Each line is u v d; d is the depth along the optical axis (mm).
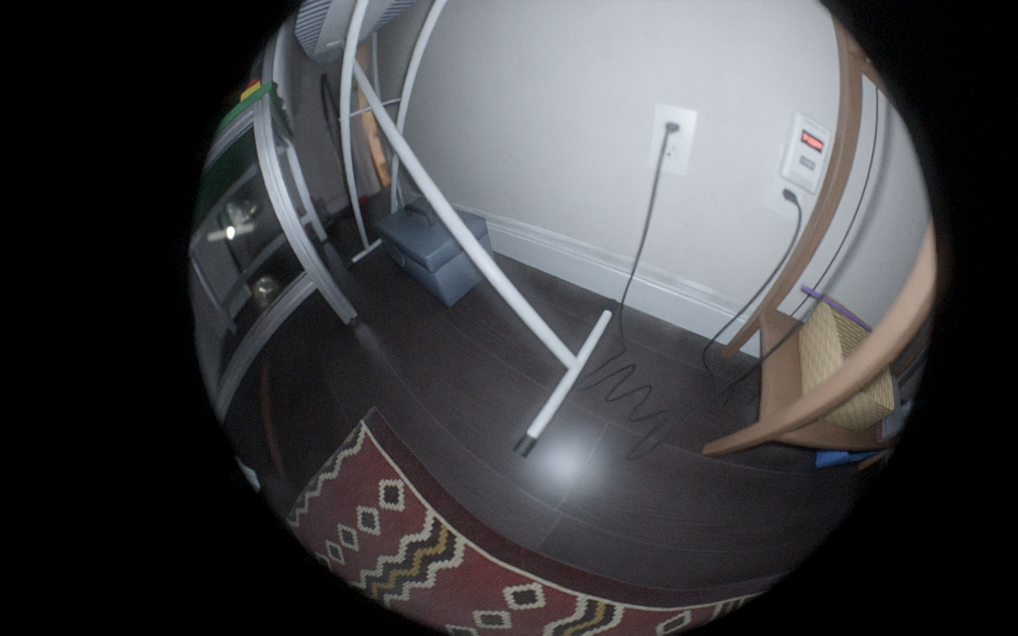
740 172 270
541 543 185
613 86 294
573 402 388
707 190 322
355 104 883
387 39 364
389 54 415
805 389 178
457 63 376
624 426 348
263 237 1094
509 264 688
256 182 870
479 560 139
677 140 297
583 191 458
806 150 155
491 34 297
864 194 113
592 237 519
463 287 574
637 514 220
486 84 392
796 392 190
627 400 387
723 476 238
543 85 346
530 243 623
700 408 335
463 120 489
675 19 163
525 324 525
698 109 250
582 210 489
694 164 310
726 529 146
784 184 227
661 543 165
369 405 330
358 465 214
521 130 436
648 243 450
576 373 414
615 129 344
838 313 193
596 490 262
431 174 706
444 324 515
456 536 169
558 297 589
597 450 318
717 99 223
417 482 232
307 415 244
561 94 345
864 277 162
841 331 192
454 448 305
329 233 949
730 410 338
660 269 462
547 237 584
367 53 684
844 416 96
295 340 392
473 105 445
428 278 504
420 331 495
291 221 252
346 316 455
